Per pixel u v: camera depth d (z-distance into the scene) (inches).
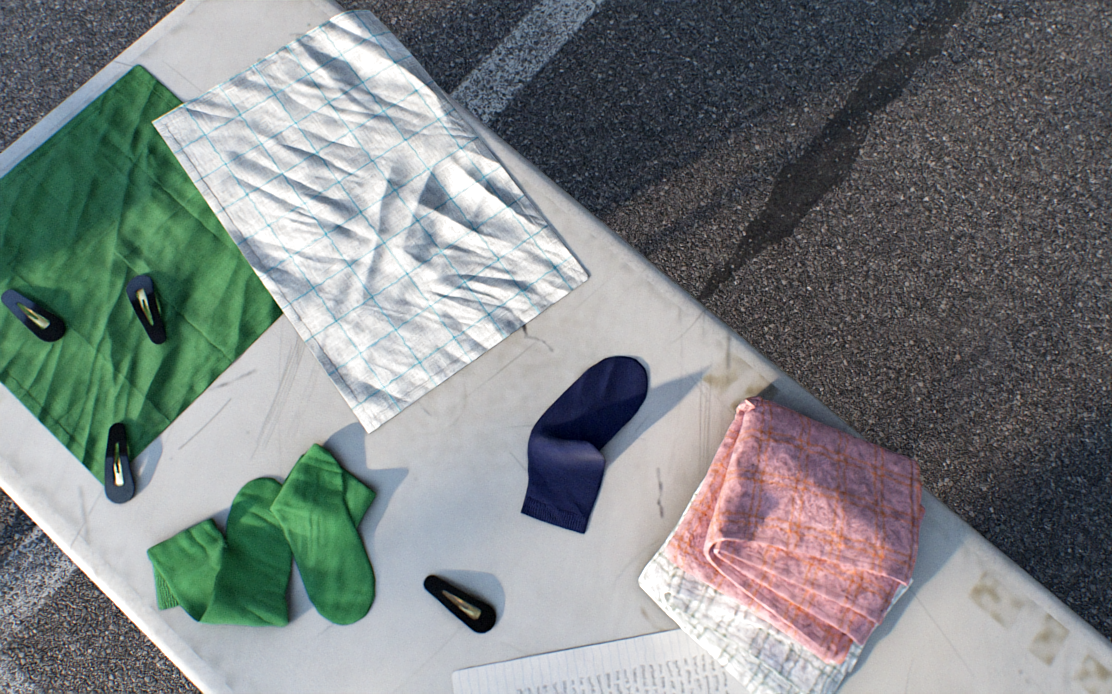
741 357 33.77
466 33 70.41
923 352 65.00
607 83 69.83
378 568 30.93
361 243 34.17
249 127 35.29
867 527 29.91
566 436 32.45
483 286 33.96
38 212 33.84
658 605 31.09
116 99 35.33
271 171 34.79
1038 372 65.04
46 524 30.78
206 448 31.76
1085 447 63.65
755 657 29.63
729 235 66.77
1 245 33.39
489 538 31.42
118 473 31.15
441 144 35.52
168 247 33.73
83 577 57.65
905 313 65.78
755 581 29.55
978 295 66.49
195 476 31.47
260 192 34.50
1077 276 67.35
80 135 34.82
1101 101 71.77
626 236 66.30
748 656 29.79
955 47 72.46
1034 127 70.77
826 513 29.90
